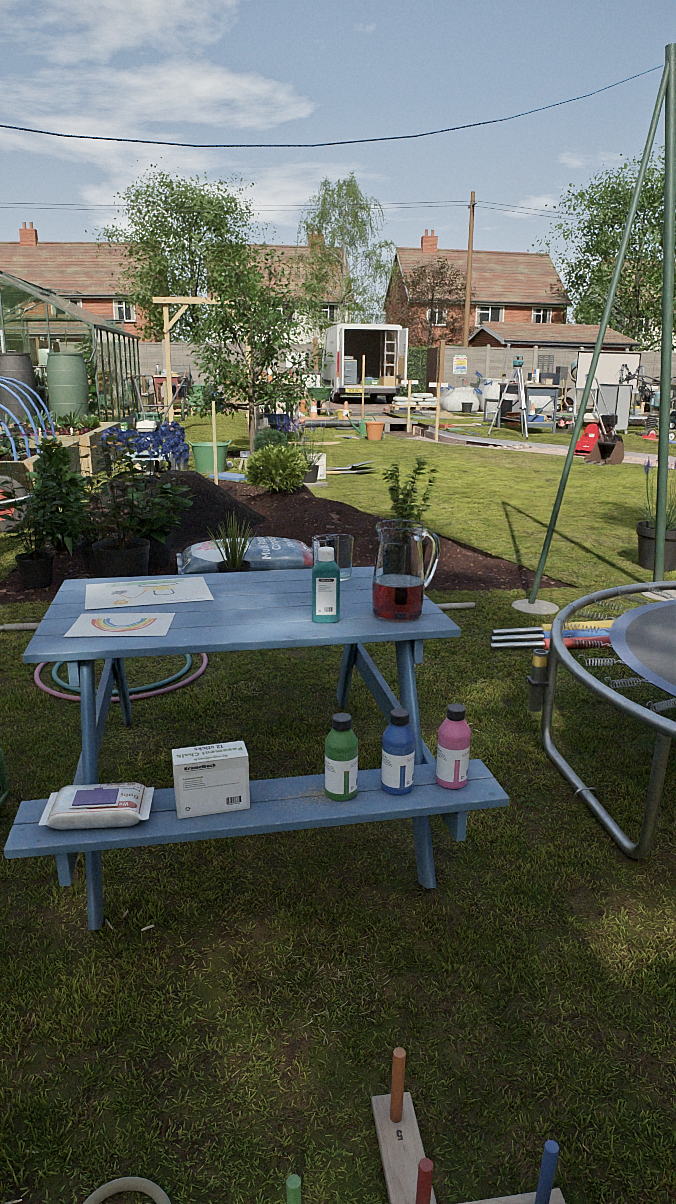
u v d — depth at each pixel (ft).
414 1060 3.796
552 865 5.359
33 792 6.194
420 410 59.562
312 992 4.229
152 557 13.092
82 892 5.014
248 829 4.212
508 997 4.201
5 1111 3.443
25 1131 3.374
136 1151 3.304
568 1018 4.056
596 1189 3.144
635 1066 3.755
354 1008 4.101
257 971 4.375
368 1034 3.955
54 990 4.196
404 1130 3.370
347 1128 3.435
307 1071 3.728
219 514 15.713
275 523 15.191
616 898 5.014
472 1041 3.901
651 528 13.721
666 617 7.151
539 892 5.076
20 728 7.290
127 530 11.876
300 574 6.537
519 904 4.938
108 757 6.781
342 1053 3.831
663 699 8.114
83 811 4.093
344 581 6.339
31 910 4.821
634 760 6.798
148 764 6.608
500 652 9.367
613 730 7.393
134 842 4.091
